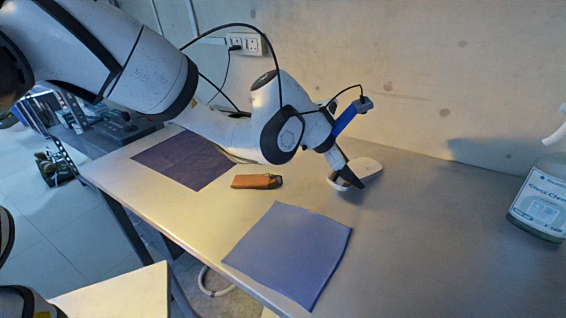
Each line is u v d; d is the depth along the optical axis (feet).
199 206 2.171
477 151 2.330
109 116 5.784
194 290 3.726
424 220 1.885
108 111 6.045
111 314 2.117
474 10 1.884
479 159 2.353
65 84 1.115
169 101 1.161
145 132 3.780
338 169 1.928
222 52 3.526
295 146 1.581
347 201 2.100
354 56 2.539
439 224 1.846
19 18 0.846
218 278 3.855
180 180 2.485
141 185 2.466
